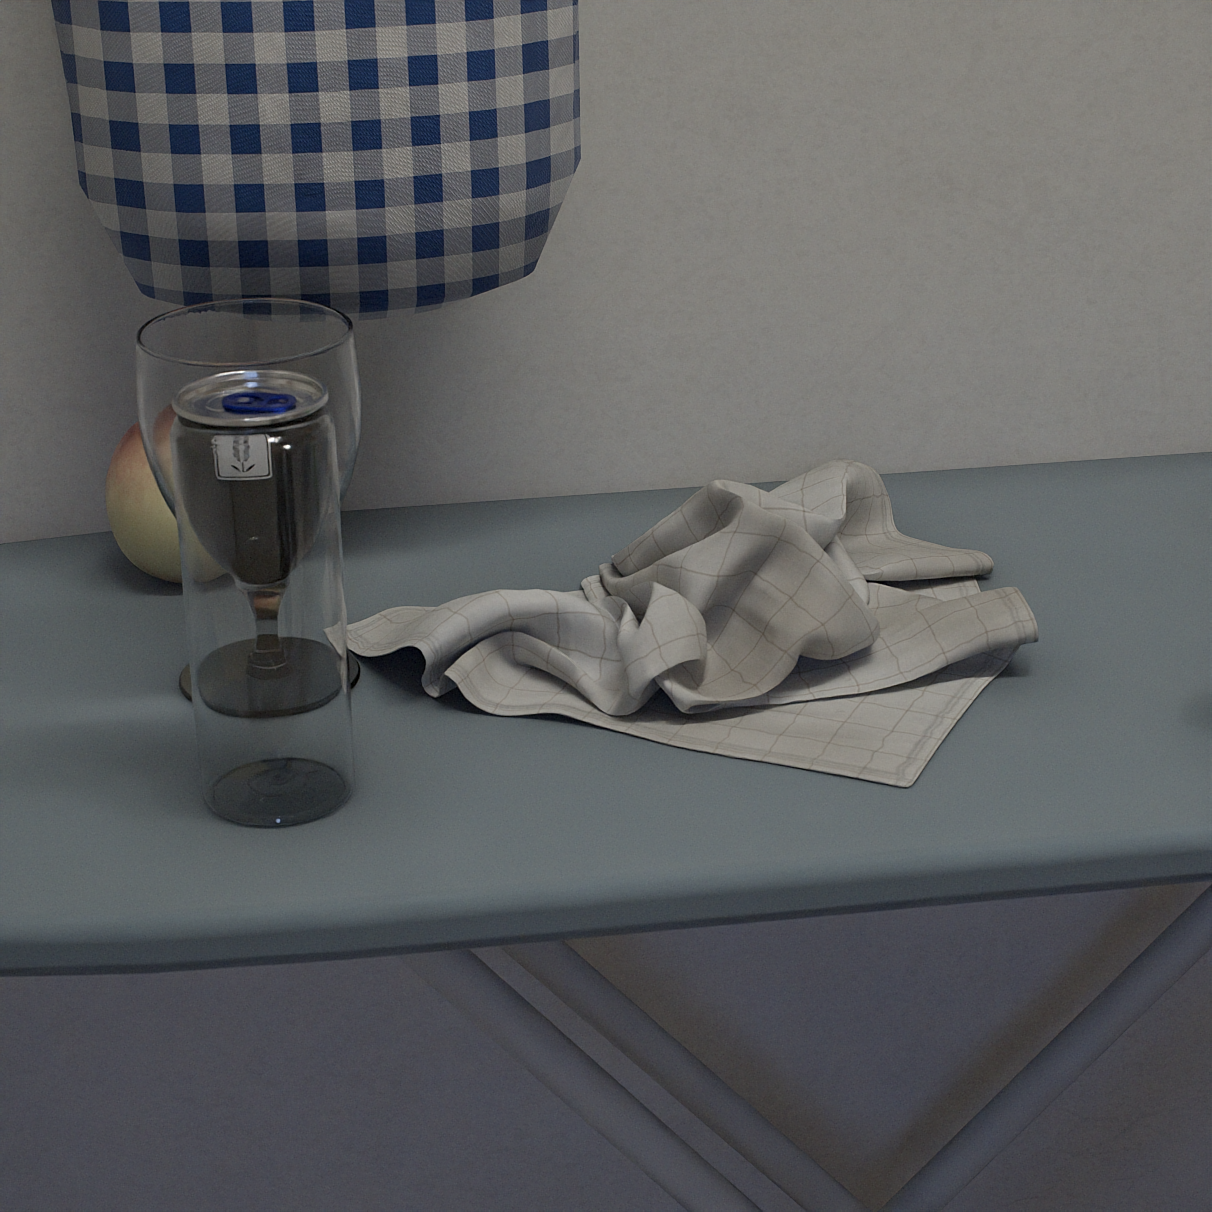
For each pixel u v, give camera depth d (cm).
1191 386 128.2
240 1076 135.9
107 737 101.3
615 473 125.4
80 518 122.2
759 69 118.4
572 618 104.5
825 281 123.0
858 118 120.1
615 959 136.5
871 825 94.0
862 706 102.7
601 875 90.9
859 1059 141.4
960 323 125.0
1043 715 102.0
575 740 100.5
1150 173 123.3
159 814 95.5
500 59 104.5
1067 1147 146.0
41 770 98.8
